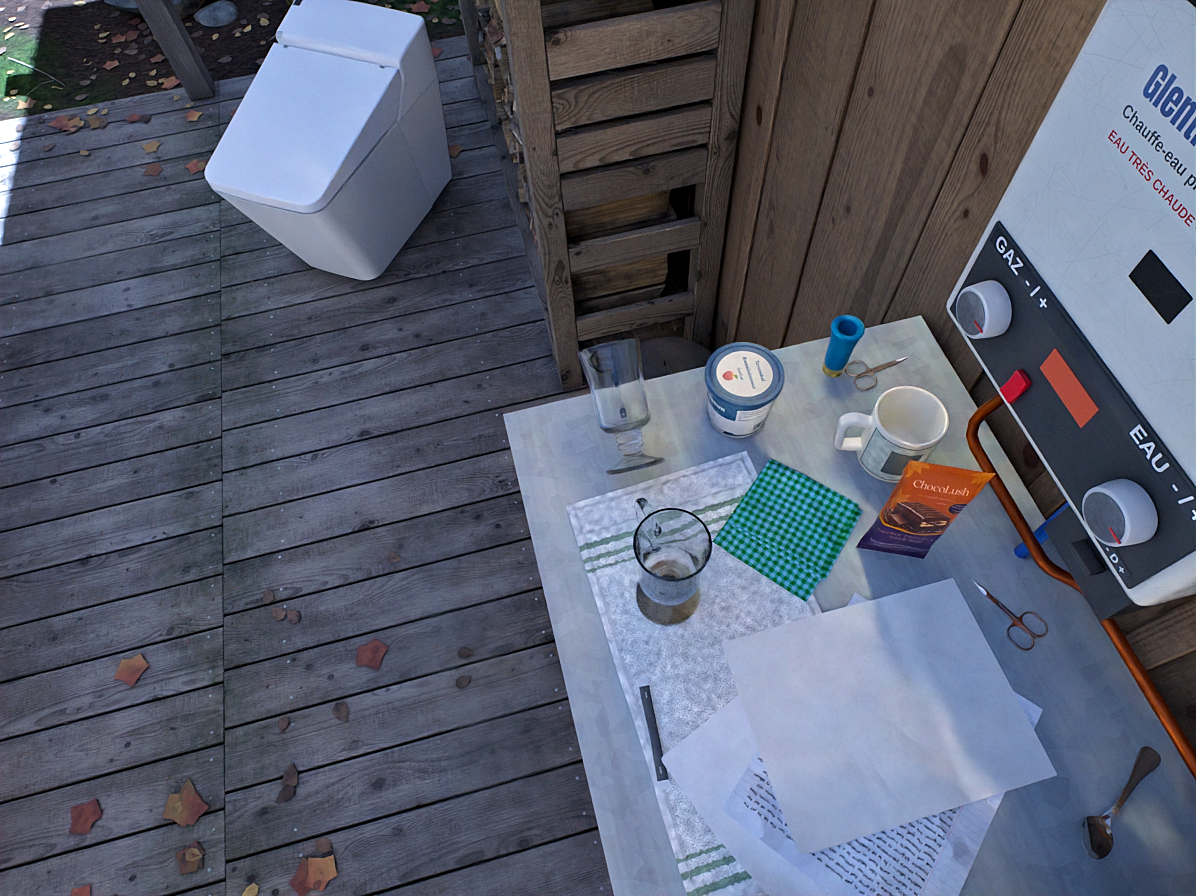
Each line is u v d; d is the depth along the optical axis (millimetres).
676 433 960
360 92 2051
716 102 1465
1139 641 787
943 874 707
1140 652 789
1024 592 843
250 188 1974
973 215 896
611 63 1339
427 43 2151
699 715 785
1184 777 745
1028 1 737
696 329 2069
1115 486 540
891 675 797
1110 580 606
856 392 981
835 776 749
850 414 872
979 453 846
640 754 773
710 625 832
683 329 2220
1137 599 572
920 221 1005
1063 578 773
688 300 1955
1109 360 541
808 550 869
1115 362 536
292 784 1655
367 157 2077
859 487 914
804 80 1230
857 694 787
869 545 865
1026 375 627
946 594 844
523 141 1455
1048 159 551
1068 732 769
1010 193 598
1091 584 629
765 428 959
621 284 1950
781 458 937
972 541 875
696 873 715
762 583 854
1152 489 527
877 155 1069
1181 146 447
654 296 2022
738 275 1765
